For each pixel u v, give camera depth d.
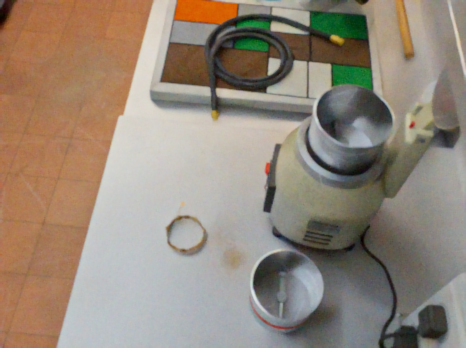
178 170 0.928
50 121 2.090
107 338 0.760
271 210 0.842
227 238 0.859
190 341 0.763
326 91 0.689
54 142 2.033
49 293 1.699
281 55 1.086
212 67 1.041
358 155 0.657
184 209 0.885
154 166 0.930
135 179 0.913
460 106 0.460
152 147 0.953
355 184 0.695
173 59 1.079
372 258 0.851
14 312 1.659
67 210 1.871
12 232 1.812
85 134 2.062
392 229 0.883
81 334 0.761
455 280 0.628
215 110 1.016
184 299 0.798
